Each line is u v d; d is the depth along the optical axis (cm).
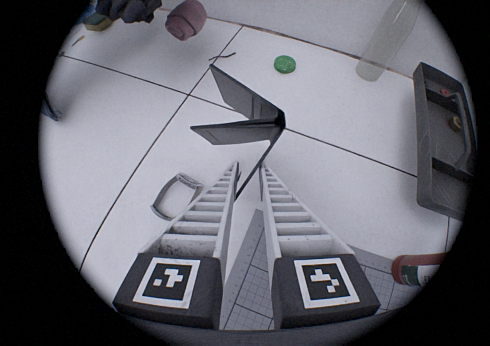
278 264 6.8
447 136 26.6
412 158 31.8
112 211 26.2
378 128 34.4
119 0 20.2
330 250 8.2
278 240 7.9
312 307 5.2
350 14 36.0
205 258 6.8
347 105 36.6
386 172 30.5
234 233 25.7
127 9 20.8
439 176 23.5
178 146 31.4
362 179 29.8
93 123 33.0
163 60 40.9
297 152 31.6
